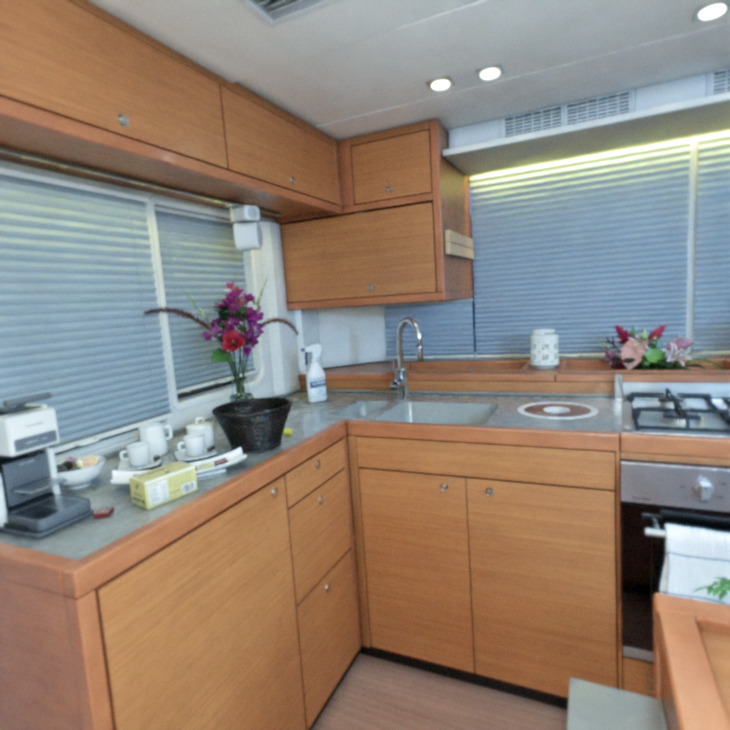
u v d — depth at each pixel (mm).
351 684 1777
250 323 1766
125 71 1208
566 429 1544
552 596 1554
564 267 2397
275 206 2096
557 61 1598
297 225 2355
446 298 2137
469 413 2008
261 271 2306
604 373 1968
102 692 896
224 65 1453
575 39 1467
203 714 1123
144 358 1679
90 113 1123
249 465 1397
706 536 1284
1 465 1060
